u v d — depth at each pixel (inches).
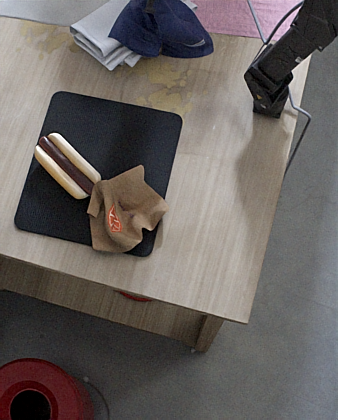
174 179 49.71
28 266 76.55
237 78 52.28
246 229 48.63
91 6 54.14
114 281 47.40
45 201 48.90
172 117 50.99
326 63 91.12
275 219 84.30
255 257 48.02
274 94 48.94
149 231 48.31
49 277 76.20
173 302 47.00
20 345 79.24
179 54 52.78
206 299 47.09
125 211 48.66
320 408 77.34
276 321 80.47
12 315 80.32
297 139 87.60
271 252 83.03
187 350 79.35
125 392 77.77
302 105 89.10
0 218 48.68
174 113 51.09
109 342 79.53
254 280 47.52
